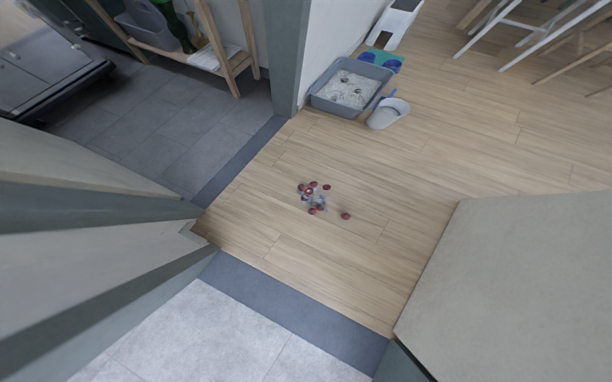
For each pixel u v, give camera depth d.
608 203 0.449
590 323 0.357
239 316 0.708
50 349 0.208
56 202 0.306
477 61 1.170
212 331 0.692
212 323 0.701
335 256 0.779
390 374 0.599
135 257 0.462
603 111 1.023
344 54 1.109
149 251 0.519
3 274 0.274
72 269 0.339
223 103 1.076
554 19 1.037
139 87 1.128
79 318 0.254
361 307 0.713
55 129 1.026
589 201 0.480
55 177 0.380
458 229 0.749
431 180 0.893
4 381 0.173
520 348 0.406
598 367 0.321
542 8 1.352
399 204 0.853
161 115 1.051
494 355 0.430
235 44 0.994
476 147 0.953
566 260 0.441
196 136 0.998
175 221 0.673
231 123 1.025
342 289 0.736
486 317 0.489
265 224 0.829
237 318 0.706
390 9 1.028
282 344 0.676
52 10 1.058
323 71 0.984
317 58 0.794
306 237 0.807
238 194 0.880
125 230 0.468
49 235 0.310
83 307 0.271
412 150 0.952
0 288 0.254
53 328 0.229
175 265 0.493
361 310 0.710
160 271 0.438
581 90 1.077
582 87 1.085
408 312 0.678
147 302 0.396
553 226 0.505
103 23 0.948
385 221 0.827
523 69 1.141
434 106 1.050
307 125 1.014
